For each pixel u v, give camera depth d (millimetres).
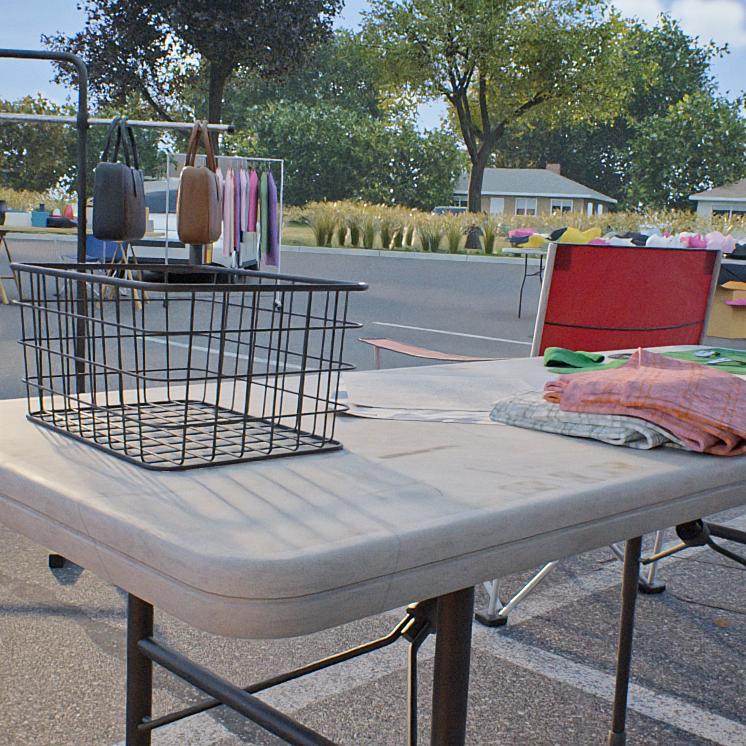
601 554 3148
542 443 1020
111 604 2561
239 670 2220
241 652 2313
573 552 823
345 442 981
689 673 2312
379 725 2004
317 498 777
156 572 672
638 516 878
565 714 2087
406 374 1448
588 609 2679
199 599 637
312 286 884
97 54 38565
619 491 858
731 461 986
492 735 1986
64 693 2076
